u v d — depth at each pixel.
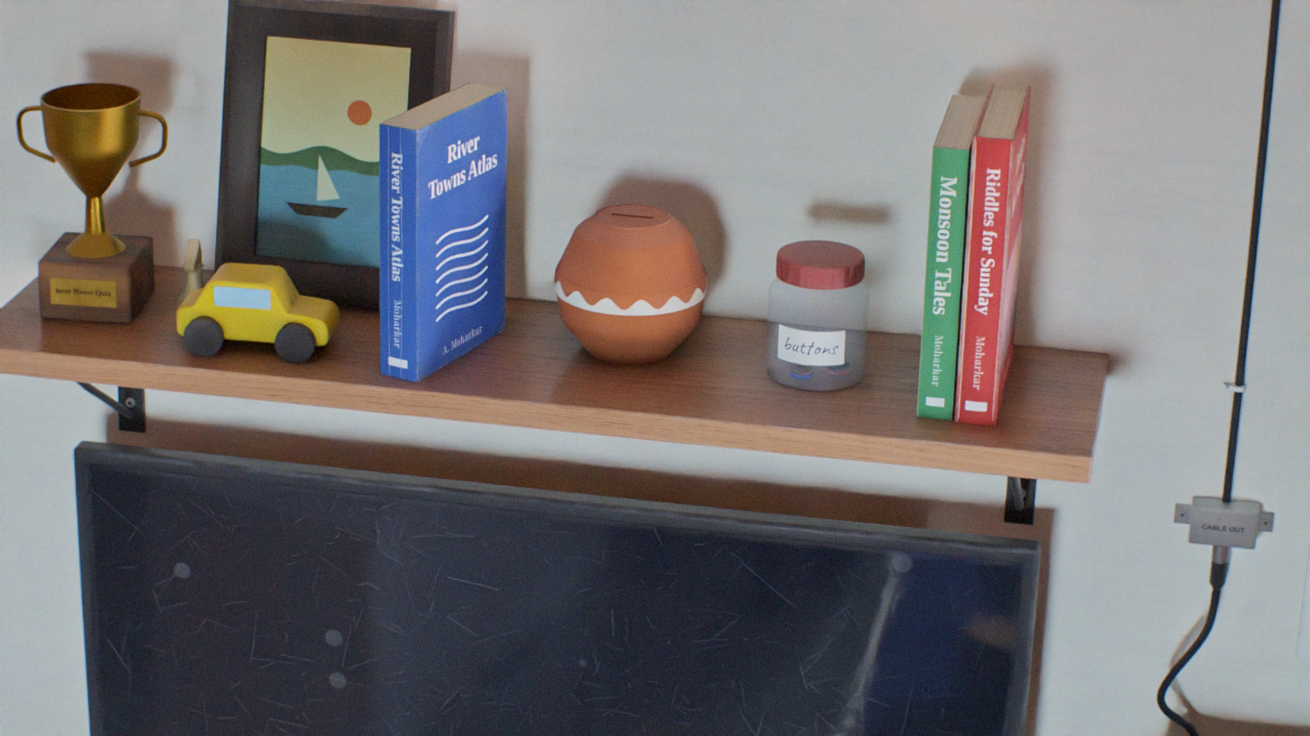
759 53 2.143
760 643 2.217
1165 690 2.190
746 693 2.234
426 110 2.062
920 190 2.155
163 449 2.280
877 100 2.138
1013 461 1.999
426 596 2.259
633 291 2.081
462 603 2.255
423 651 2.276
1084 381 2.113
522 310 2.219
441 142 2.049
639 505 2.206
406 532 2.244
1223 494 2.181
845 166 2.160
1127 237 2.136
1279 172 2.096
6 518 2.404
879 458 2.017
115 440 2.358
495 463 2.298
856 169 2.159
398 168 2.033
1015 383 2.107
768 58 2.143
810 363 2.073
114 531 2.295
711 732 2.251
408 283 2.059
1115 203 2.129
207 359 2.113
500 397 2.060
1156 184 2.118
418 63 2.169
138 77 2.246
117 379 2.112
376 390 2.074
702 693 2.241
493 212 2.132
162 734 2.351
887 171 2.155
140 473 2.272
